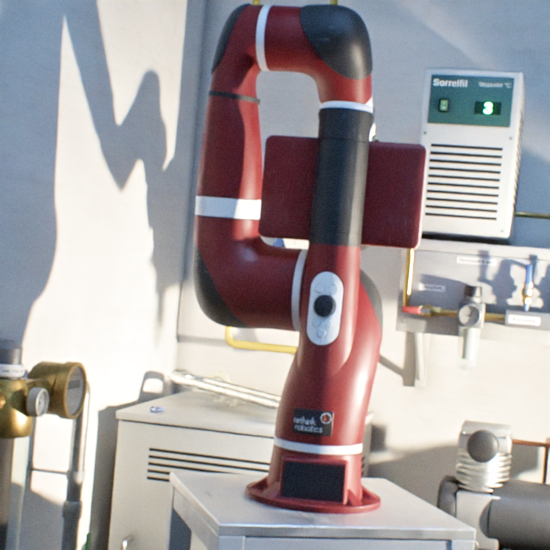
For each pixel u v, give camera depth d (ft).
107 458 7.841
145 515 7.501
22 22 6.080
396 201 5.895
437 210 7.492
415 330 7.419
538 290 7.254
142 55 7.832
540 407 8.527
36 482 6.750
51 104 6.509
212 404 8.281
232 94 6.045
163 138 8.389
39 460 6.764
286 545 5.269
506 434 7.612
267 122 8.993
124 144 7.650
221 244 6.099
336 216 5.777
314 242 5.828
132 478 7.522
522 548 7.573
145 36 7.856
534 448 8.534
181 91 8.691
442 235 7.572
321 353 5.739
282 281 6.011
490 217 7.418
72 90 6.770
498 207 7.408
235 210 6.097
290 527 5.264
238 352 9.029
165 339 8.825
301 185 5.991
